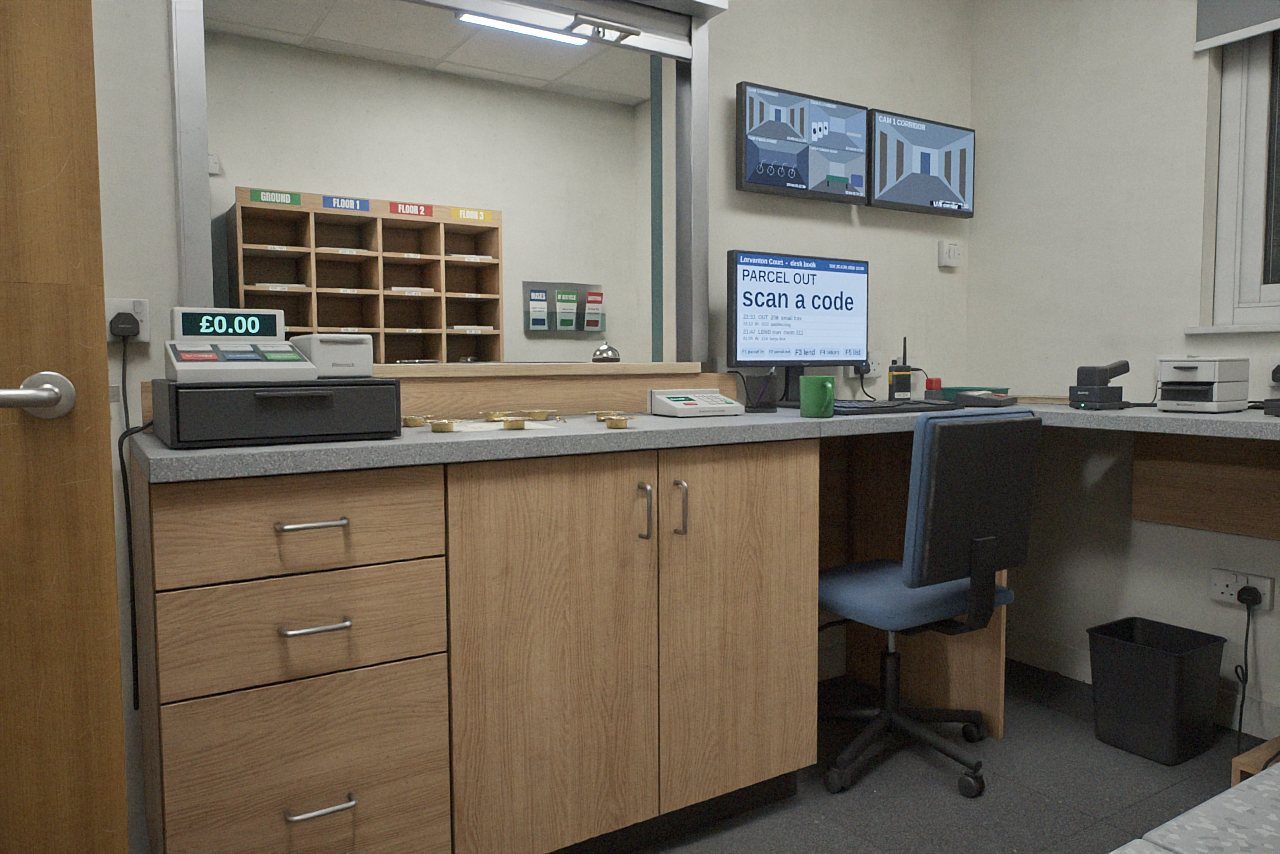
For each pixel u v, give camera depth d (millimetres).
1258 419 1909
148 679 1506
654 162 2543
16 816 956
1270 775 282
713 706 1863
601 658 1709
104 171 1742
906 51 2924
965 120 3099
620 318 4972
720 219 2553
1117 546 2727
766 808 2037
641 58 4177
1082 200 2778
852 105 2703
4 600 940
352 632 1452
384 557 1474
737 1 2544
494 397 2086
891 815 2003
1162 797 2077
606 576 1705
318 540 1416
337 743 1449
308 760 1425
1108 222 2711
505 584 1592
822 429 1962
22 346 937
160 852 1401
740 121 2491
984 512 2035
